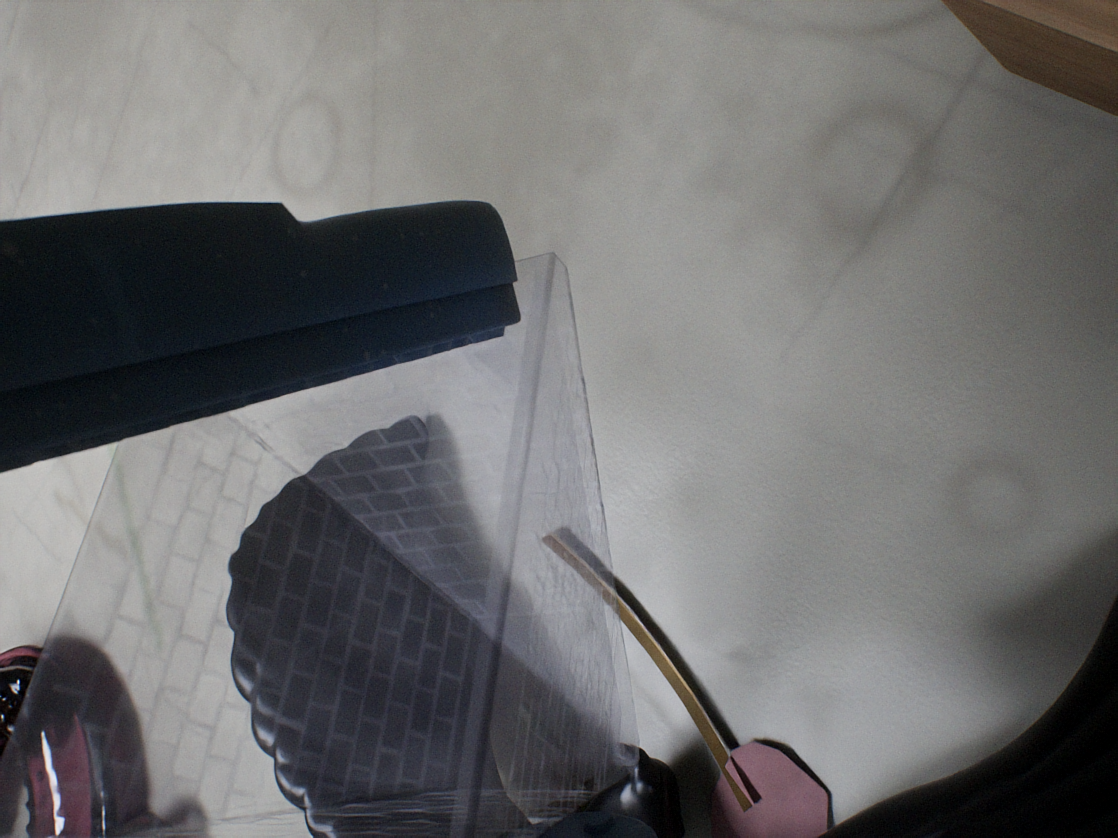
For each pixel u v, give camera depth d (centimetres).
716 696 15.2
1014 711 12.8
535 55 17.4
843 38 14.3
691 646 15.5
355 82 20.0
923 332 13.6
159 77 23.9
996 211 13.1
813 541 14.4
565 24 17.1
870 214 14.0
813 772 14.3
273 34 21.5
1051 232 12.7
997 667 12.9
